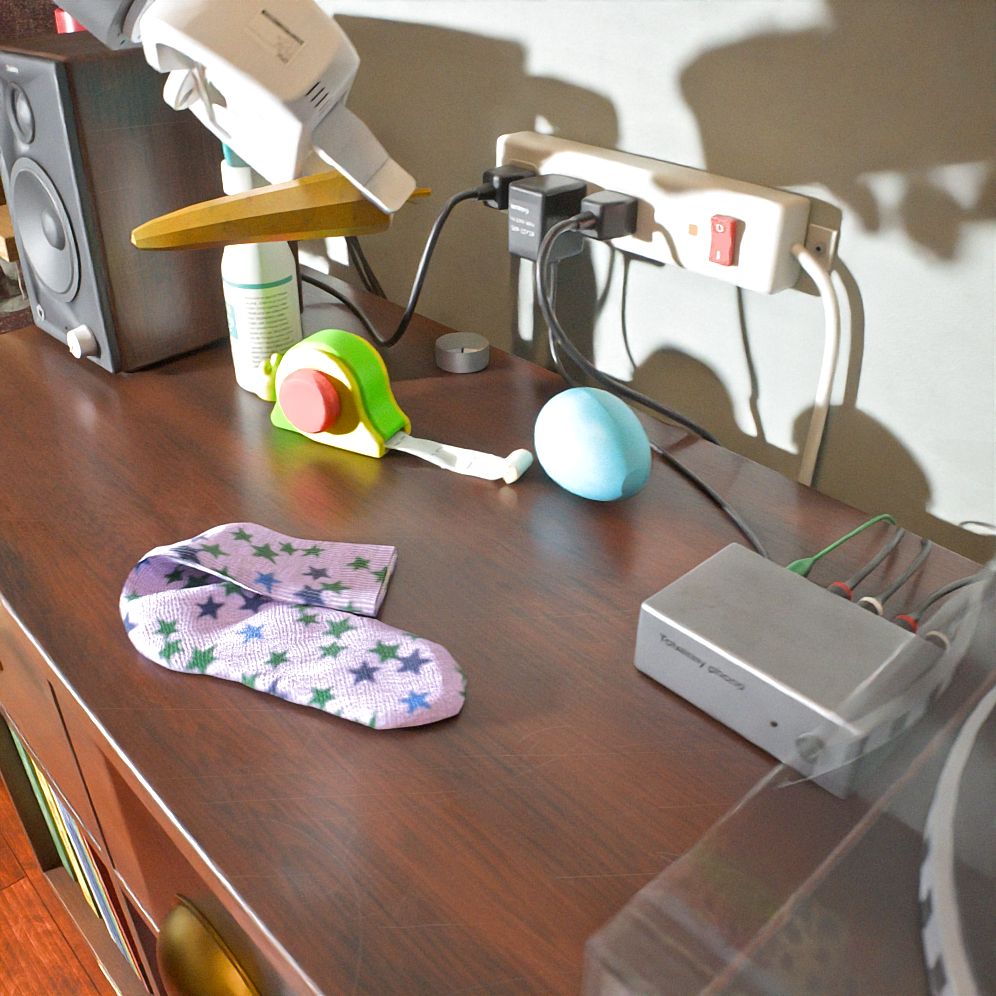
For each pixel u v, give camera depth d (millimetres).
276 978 373
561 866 350
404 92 772
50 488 564
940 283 512
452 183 771
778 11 520
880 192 517
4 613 481
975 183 478
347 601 460
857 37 493
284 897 337
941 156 485
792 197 543
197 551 460
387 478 577
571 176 631
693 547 521
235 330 647
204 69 394
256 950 380
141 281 665
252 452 602
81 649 445
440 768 389
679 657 411
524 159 657
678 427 691
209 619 448
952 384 528
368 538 525
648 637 421
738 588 425
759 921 330
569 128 662
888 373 555
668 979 312
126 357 680
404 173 424
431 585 491
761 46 535
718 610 412
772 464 642
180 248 438
